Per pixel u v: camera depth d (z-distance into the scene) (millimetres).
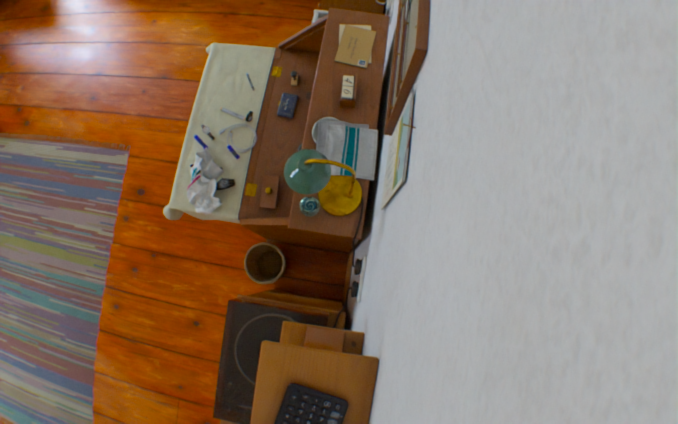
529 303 176
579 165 150
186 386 2013
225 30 2477
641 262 103
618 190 121
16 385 1942
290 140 1521
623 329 104
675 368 77
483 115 292
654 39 101
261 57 1594
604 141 132
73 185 2237
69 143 2301
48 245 2152
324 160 863
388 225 797
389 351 539
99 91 2381
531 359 162
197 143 1513
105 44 2460
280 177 1490
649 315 94
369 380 601
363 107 1254
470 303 260
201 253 2174
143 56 2435
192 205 1460
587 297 130
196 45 2452
